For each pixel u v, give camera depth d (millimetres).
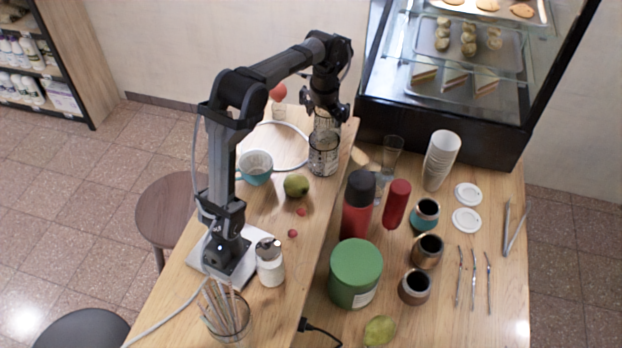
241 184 1126
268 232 1033
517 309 1065
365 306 1067
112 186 2438
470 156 1328
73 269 2094
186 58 2497
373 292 1027
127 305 1982
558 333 1911
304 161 1171
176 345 856
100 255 2149
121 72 2742
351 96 2376
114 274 2083
